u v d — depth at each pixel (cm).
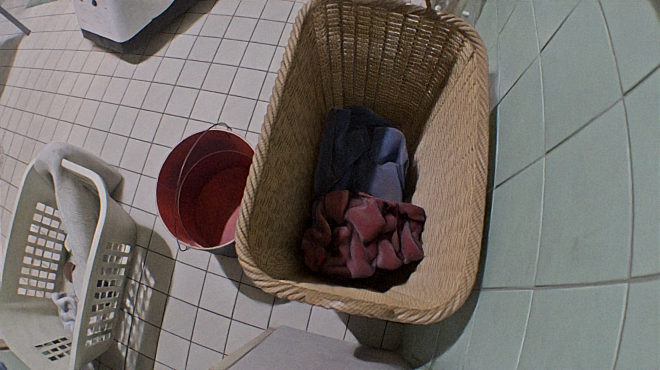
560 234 29.9
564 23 33.2
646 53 18.0
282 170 61.6
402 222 72.7
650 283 15.3
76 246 76.8
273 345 60.5
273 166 55.7
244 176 98.7
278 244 67.1
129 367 84.8
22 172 101.2
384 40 65.9
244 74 108.8
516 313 34.7
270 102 51.0
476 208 46.8
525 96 44.4
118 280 91.4
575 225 27.5
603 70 25.0
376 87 81.7
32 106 109.0
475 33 54.5
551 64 36.8
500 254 43.8
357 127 84.5
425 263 65.2
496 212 48.6
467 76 59.9
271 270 52.4
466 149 55.3
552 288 29.1
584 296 23.2
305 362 53.8
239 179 98.4
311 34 61.9
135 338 87.4
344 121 81.0
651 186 17.3
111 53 113.5
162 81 109.0
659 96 16.6
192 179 89.6
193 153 82.3
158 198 72.6
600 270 21.9
